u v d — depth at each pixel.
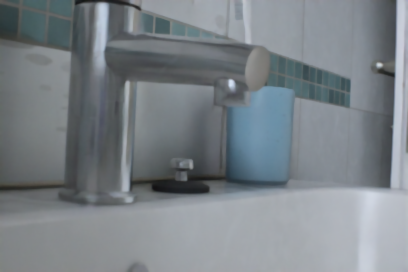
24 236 0.266
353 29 0.939
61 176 0.426
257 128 0.535
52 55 0.415
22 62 0.393
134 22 0.344
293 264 0.491
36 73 0.404
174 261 0.361
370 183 1.040
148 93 0.508
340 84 0.894
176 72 0.302
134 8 0.343
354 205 0.543
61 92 0.424
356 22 0.951
